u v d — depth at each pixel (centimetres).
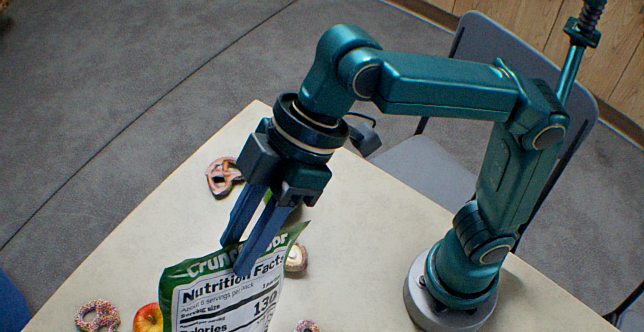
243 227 54.7
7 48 222.1
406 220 93.3
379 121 200.4
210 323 57.6
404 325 85.1
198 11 229.8
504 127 44.4
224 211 92.8
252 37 220.7
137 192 183.2
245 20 226.4
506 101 41.2
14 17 234.8
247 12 229.4
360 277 88.3
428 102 39.0
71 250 172.6
